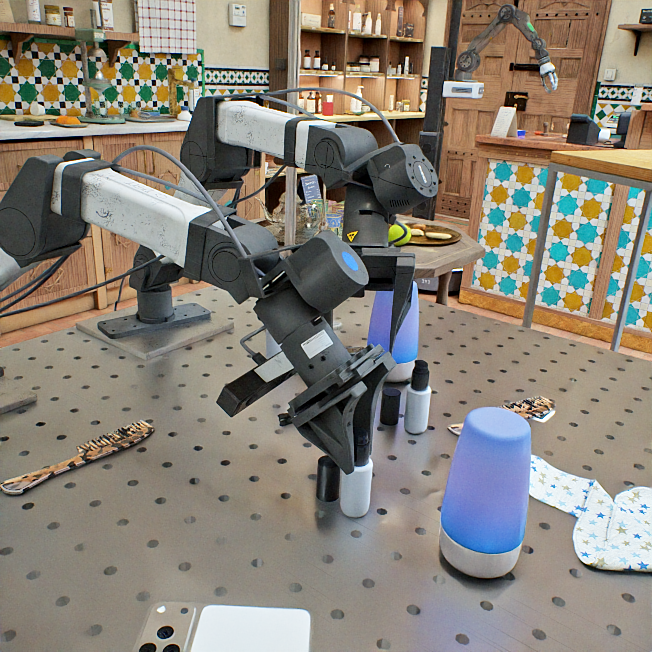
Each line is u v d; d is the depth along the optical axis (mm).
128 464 796
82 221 697
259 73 4499
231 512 719
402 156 734
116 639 556
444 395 1003
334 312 1326
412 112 5690
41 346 1108
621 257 3064
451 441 878
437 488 777
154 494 743
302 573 637
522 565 662
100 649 547
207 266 661
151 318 1165
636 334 3103
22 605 587
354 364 637
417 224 2172
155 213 669
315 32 4779
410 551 673
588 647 571
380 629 578
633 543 684
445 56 3457
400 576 639
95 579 619
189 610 574
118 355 1088
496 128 3323
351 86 5298
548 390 1035
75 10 3391
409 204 750
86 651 544
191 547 665
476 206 3450
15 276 778
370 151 803
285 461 823
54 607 586
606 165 1913
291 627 565
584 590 633
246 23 4295
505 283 3471
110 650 546
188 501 734
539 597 622
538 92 5092
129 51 3678
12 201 694
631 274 2445
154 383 999
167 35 3778
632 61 4632
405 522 716
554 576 649
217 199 1018
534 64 5053
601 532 711
